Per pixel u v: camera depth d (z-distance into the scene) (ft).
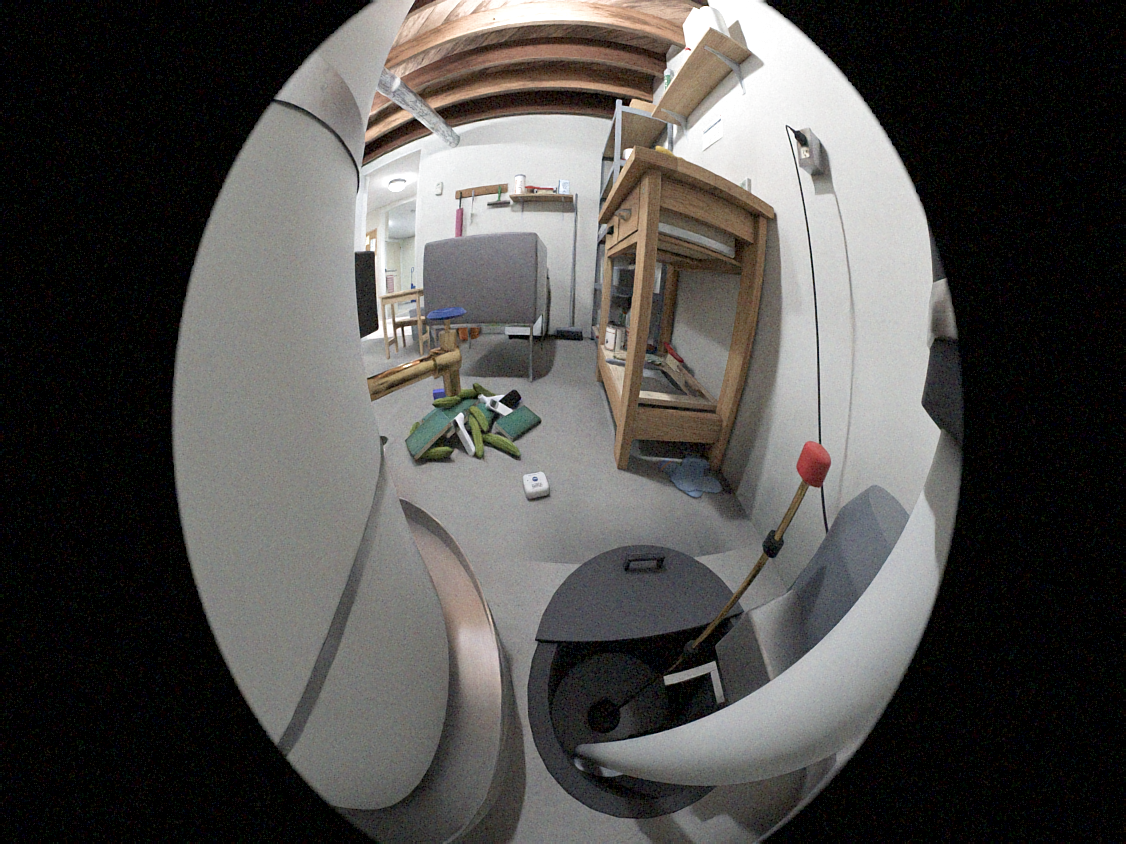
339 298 0.369
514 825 0.320
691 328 3.767
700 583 1.594
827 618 0.240
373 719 0.233
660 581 1.646
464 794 0.337
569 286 7.804
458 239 3.600
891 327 0.459
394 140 4.704
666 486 2.616
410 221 15.432
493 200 6.544
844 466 0.989
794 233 1.307
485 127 5.314
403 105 2.528
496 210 6.698
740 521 2.147
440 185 6.022
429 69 2.293
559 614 1.441
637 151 1.452
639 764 0.339
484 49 2.288
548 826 0.339
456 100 3.726
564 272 7.615
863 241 0.532
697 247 2.086
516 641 1.297
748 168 1.668
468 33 1.408
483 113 4.855
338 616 0.260
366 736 0.182
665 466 2.889
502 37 2.068
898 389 0.454
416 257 7.138
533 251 3.743
